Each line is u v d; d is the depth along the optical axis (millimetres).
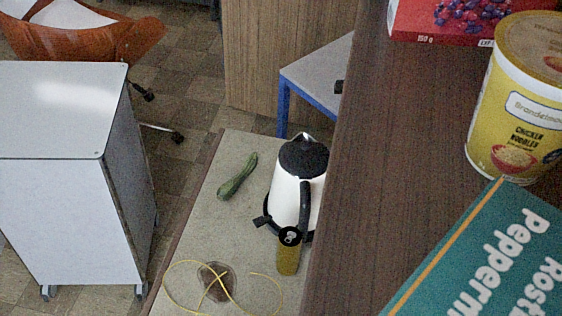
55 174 1433
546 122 312
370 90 443
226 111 2780
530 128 321
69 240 1700
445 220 350
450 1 458
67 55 1835
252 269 1118
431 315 219
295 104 2618
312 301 304
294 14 2225
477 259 240
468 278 233
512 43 317
